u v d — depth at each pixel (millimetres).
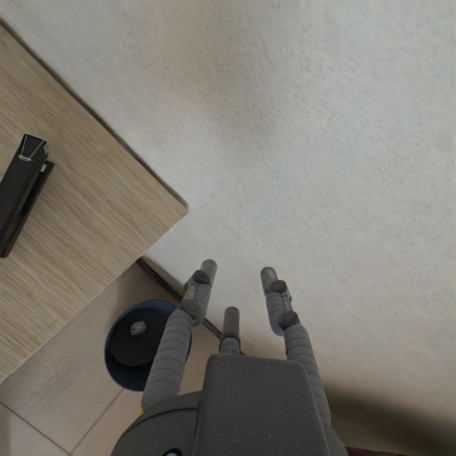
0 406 806
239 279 638
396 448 811
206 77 306
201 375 1115
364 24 195
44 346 899
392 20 185
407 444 733
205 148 390
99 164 463
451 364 397
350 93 231
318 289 468
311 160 299
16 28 465
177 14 274
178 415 86
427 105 206
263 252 491
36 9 399
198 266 740
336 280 421
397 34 189
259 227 445
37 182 399
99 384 939
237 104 306
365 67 212
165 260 884
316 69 234
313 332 598
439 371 426
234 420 61
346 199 307
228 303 806
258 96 284
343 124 252
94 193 443
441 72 189
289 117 279
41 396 857
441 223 262
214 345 1182
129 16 310
